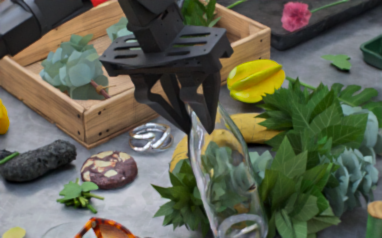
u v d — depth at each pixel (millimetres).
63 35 1683
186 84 899
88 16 1705
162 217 1290
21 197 1336
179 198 1187
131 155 1422
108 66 947
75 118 1427
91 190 1347
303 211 1169
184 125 970
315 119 1308
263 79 1525
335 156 1236
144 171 1385
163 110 952
